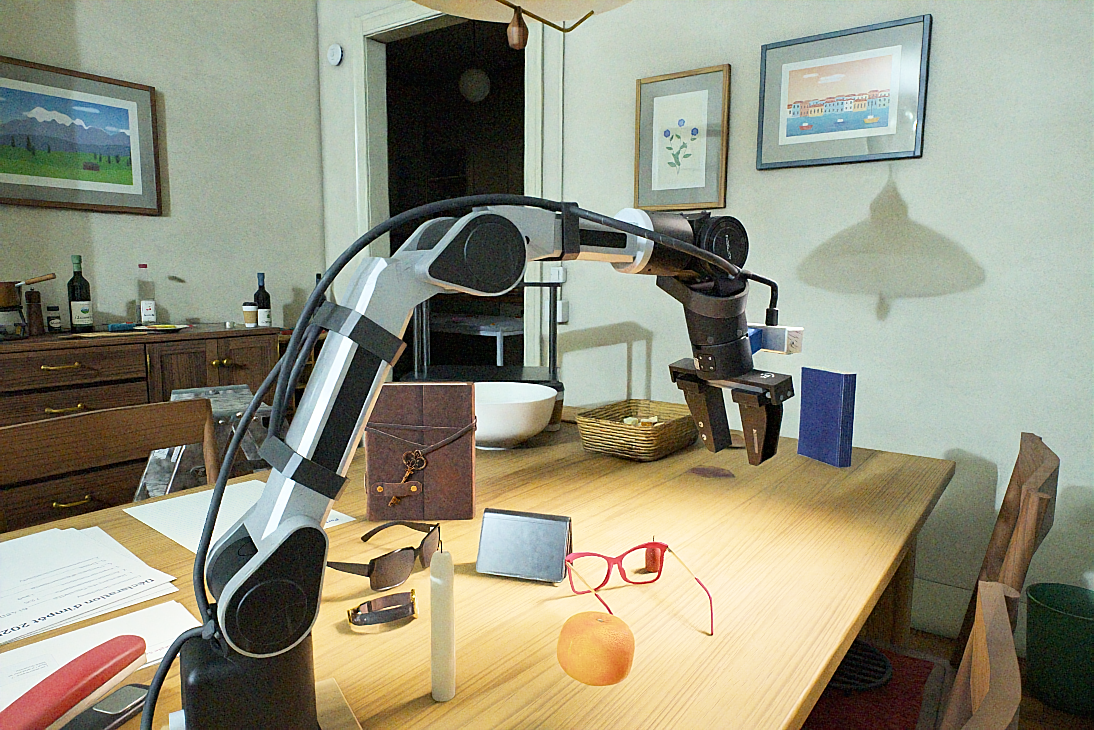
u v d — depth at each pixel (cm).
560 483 121.9
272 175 355.9
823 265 231.6
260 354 307.4
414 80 693.7
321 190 379.5
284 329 352.2
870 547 94.4
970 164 204.6
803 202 233.3
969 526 214.0
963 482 213.8
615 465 133.6
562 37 280.3
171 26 311.3
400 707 59.0
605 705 59.5
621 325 279.0
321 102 373.9
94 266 294.7
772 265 241.4
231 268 342.6
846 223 226.1
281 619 46.6
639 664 65.8
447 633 59.2
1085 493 196.4
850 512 108.2
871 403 227.1
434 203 51.9
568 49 280.8
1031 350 200.4
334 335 51.0
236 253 344.0
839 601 78.8
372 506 102.7
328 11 363.4
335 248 379.1
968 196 205.7
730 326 67.9
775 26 233.0
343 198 371.1
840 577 85.0
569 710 58.8
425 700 60.0
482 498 113.6
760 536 98.1
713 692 61.5
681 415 155.5
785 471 130.4
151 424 129.5
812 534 99.0
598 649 53.8
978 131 202.7
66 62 280.7
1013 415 204.5
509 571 83.7
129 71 299.3
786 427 244.2
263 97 348.6
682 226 63.7
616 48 268.2
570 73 281.4
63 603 76.4
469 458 102.5
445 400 101.2
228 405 187.7
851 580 84.2
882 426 225.8
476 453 141.6
